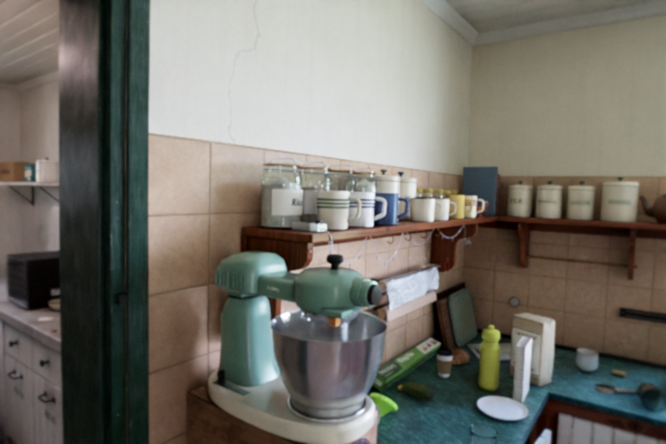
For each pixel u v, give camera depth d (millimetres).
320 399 763
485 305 2379
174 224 948
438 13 1976
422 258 1994
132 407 877
